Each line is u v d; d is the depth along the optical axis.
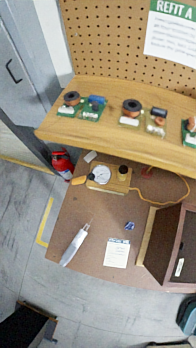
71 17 0.188
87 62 0.318
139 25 0.181
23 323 0.742
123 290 1.178
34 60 0.282
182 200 0.639
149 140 0.268
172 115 0.288
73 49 0.282
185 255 0.320
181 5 0.102
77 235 0.571
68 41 0.258
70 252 0.547
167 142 0.264
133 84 0.334
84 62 0.320
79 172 0.732
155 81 0.315
